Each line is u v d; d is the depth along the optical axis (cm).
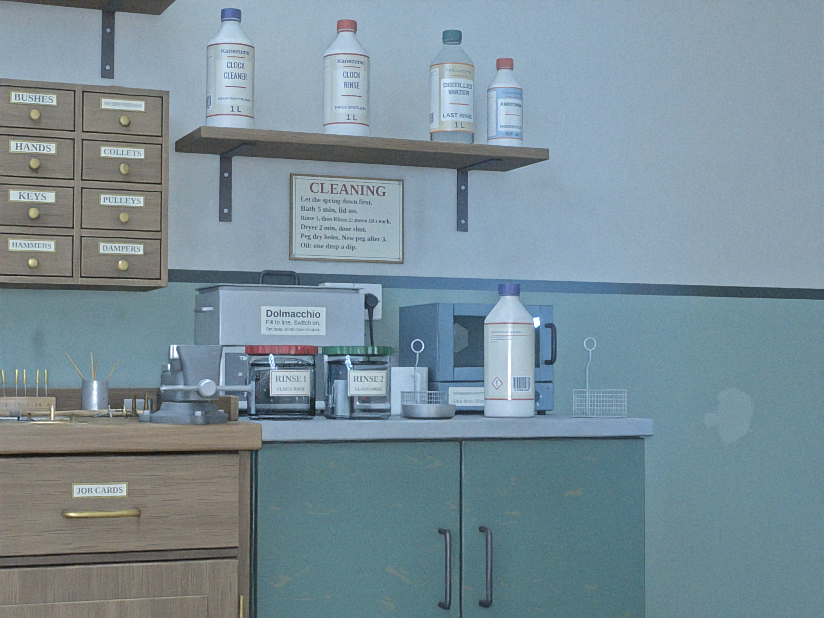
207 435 228.3
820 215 352.5
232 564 230.4
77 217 270.4
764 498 343.4
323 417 269.1
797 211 350.2
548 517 260.6
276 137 282.8
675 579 333.9
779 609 343.7
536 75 326.3
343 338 279.4
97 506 223.1
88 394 275.6
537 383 294.9
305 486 244.5
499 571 256.7
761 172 346.9
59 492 221.2
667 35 339.0
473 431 254.3
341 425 245.6
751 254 345.0
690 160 339.9
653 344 334.3
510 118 307.9
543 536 260.1
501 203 321.9
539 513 260.0
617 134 333.2
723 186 342.9
